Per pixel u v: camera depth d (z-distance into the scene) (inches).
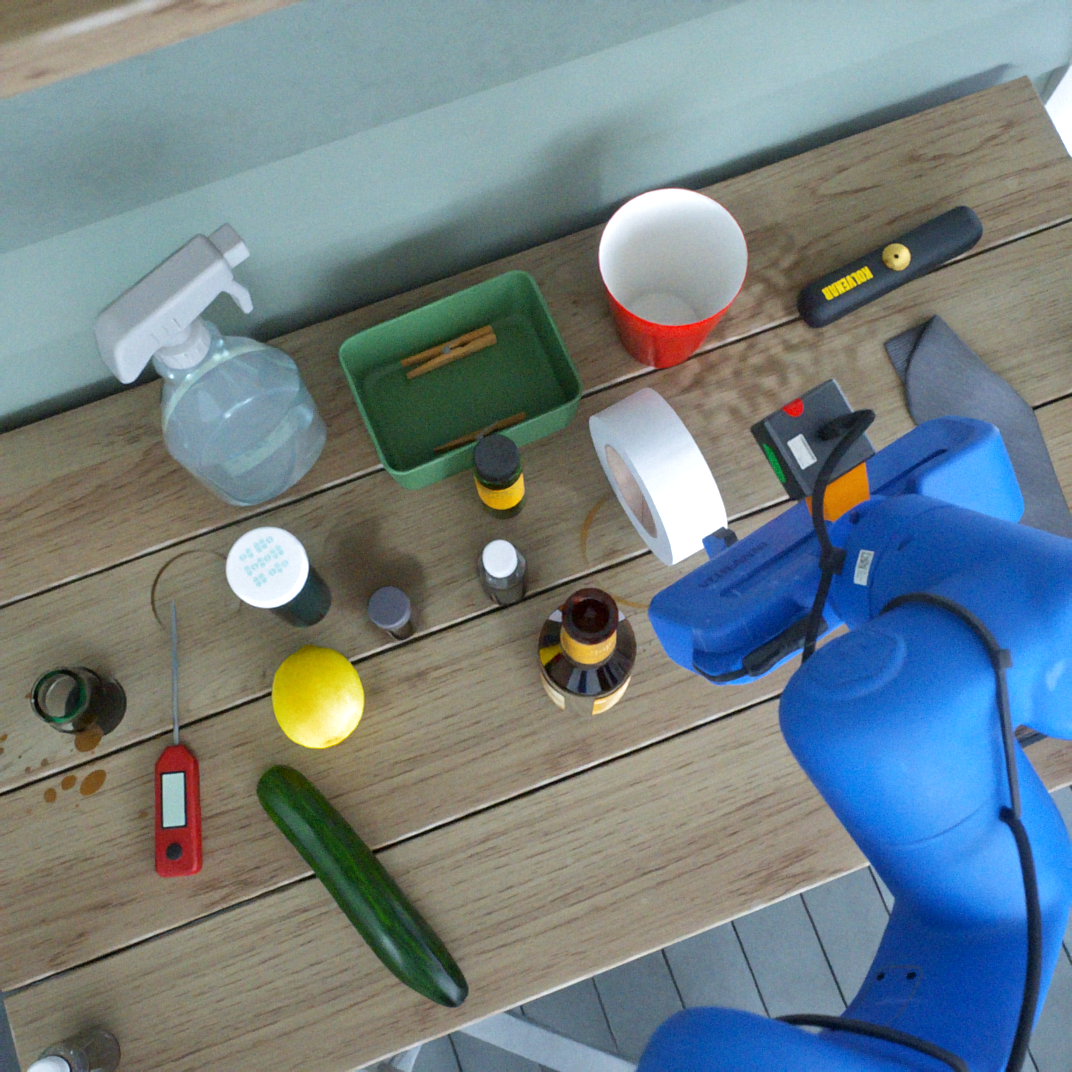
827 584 21.72
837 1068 14.38
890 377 35.62
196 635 34.01
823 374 35.67
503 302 35.27
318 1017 31.58
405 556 34.49
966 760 17.19
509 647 33.84
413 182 32.44
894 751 16.93
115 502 34.96
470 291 33.93
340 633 33.98
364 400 34.58
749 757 33.05
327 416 35.52
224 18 13.97
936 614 18.11
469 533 34.63
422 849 32.56
